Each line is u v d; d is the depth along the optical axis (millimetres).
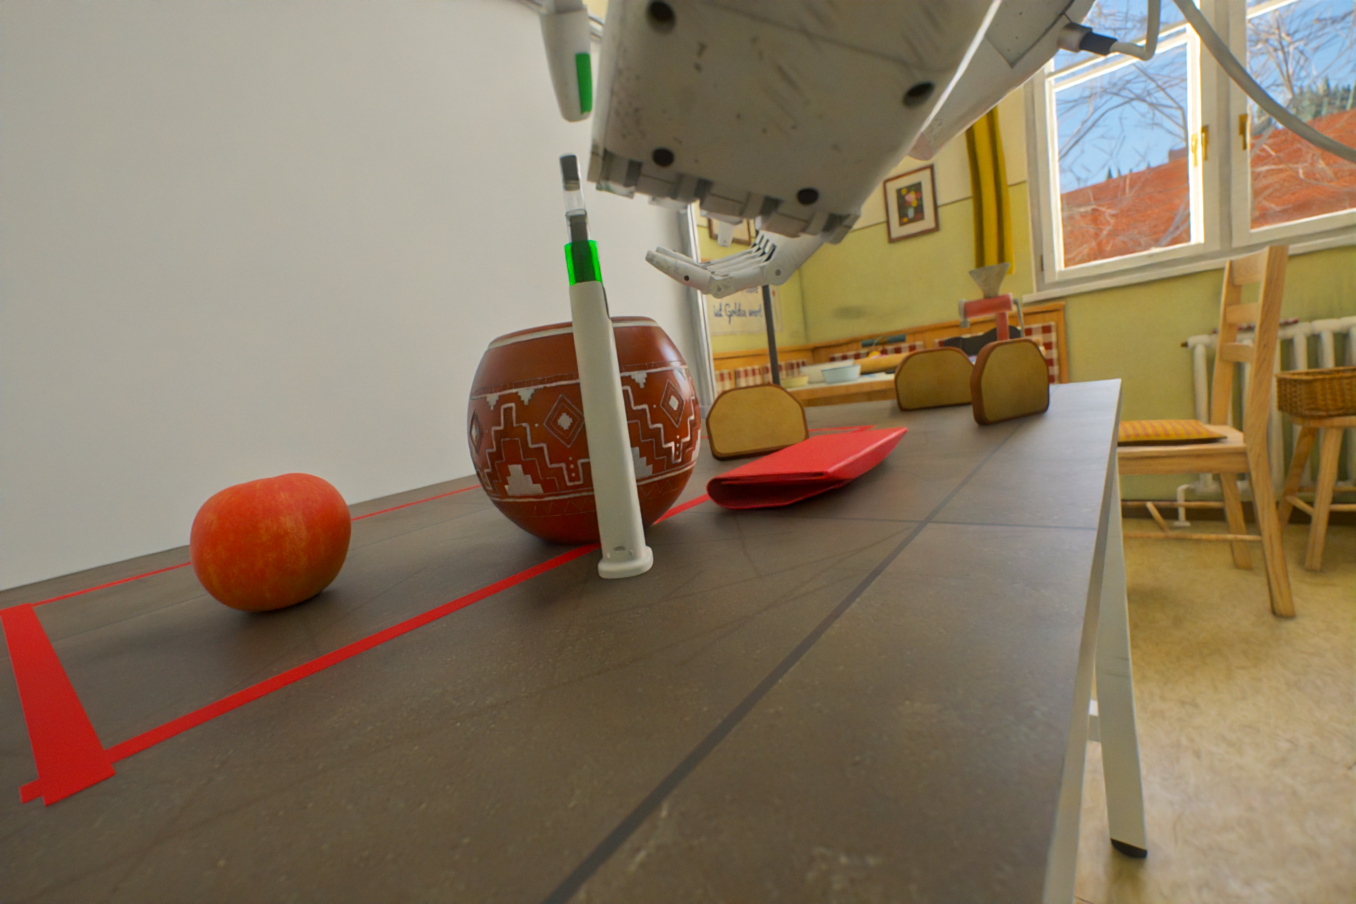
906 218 2874
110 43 607
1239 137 2192
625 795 143
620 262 1196
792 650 203
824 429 818
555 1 157
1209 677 1382
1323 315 2102
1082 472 384
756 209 167
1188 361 2328
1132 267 2437
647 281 1261
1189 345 2248
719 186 155
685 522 408
